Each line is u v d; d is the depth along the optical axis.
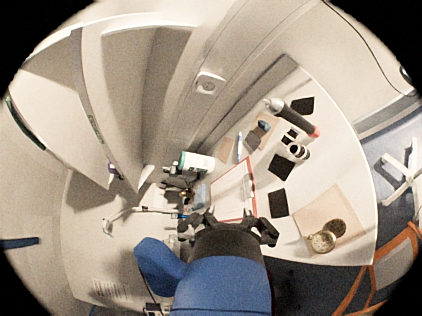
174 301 0.056
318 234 0.177
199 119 0.502
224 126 0.604
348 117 0.406
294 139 0.268
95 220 1.309
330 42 0.117
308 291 0.600
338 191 0.170
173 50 0.249
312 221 0.206
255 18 0.111
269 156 0.360
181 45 0.234
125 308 0.879
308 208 0.222
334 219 0.163
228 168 0.567
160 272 0.079
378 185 0.433
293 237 0.235
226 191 0.538
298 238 0.223
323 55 0.181
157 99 0.450
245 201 0.416
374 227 0.089
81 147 0.441
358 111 0.341
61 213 1.065
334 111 0.181
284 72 0.289
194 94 0.377
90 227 1.239
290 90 0.293
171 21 0.135
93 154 0.587
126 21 0.057
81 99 0.117
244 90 0.408
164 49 0.240
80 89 0.098
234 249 0.096
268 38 0.164
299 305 0.549
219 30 0.160
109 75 0.140
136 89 0.316
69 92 0.217
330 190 0.186
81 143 0.433
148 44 0.193
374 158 0.476
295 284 0.757
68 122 0.289
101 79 0.125
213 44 0.202
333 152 0.190
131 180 0.668
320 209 0.197
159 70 0.318
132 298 1.039
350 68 0.169
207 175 0.776
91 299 0.682
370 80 0.152
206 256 0.091
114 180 1.603
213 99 0.399
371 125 0.357
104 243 1.254
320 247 0.162
